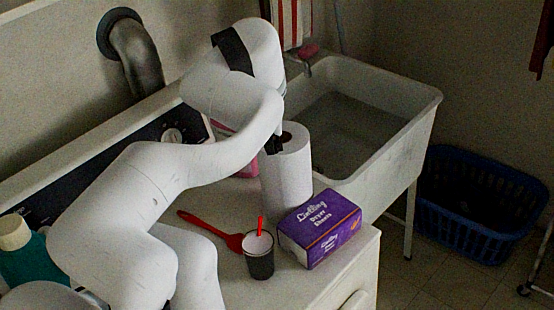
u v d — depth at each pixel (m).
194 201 1.392
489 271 2.232
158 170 0.612
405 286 2.210
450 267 2.263
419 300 2.154
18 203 1.185
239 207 1.363
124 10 1.430
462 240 2.360
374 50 2.503
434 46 2.266
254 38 0.707
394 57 2.445
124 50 1.397
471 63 2.189
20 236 0.967
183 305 0.909
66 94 1.405
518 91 2.112
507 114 2.202
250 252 1.128
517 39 2.000
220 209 1.363
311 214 1.226
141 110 1.397
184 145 0.627
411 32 2.307
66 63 1.370
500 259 2.209
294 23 1.531
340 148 2.076
